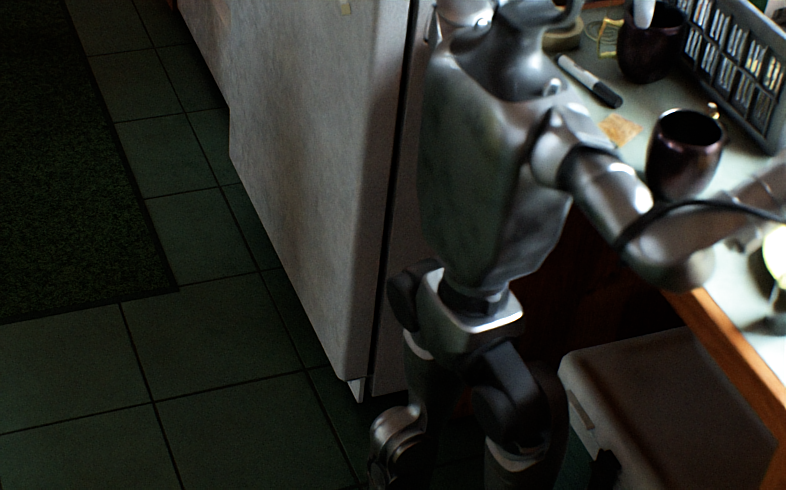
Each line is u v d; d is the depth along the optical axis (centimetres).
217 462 249.8
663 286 132.5
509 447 180.0
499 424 171.2
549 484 186.1
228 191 312.3
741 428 221.5
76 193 306.9
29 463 246.5
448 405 205.0
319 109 235.8
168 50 356.8
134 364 267.6
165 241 297.1
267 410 260.7
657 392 226.4
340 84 222.5
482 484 250.4
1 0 369.0
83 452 249.4
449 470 252.4
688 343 236.3
